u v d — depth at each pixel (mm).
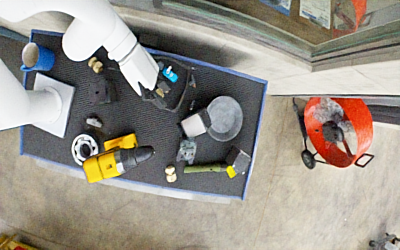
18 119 321
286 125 1877
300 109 1891
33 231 1489
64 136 602
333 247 2289
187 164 707
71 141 615
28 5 209
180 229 1787
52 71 573
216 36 667
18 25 804
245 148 744
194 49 882
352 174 2178
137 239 1716
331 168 2076
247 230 1935
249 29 624
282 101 1839
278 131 1866
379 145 2253
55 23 748
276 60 742
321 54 623
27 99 350
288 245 2086
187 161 706
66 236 1570
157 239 1754
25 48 465
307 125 1806
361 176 2228
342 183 2152
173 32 700
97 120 627
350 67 552
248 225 1929
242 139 738
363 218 2369
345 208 2230
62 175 1511
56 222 1536
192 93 682
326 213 2154
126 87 635
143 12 609
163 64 628
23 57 467
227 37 674
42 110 484
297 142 1927
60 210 1535
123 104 640
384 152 2302
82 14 263
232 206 1863
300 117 1861
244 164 637
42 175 1468
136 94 645
